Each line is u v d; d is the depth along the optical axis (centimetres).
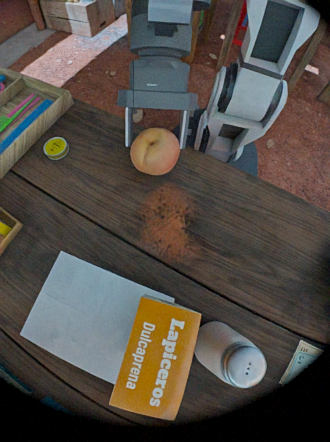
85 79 157.3
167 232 32.0
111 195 35.0
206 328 24.1
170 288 28.4
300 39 38.9
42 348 24.7
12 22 189.1
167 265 30.8
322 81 160.1
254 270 29.3
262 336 25.2
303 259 29.8
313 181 115.1
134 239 31.6
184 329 13.7
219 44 180.5
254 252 30.5
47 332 25.7
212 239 31.5
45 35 193.3
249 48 43.8
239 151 86.0
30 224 32.7
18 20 193.5
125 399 11.7
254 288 28.2
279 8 38.6
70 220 33.0
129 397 11.7
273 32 43.4
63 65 167.2
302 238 31.3
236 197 34.7
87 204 34.3
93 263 30.0
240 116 59.2
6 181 36.4
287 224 32.4
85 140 40.4
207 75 158.5
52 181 36.3
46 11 183.2
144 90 29.3
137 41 26.5
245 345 16.8
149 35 25.3
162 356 12.9
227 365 15.8
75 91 150.6
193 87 151.7
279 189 35.3
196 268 29.6
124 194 35.1
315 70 167.4
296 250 30.4
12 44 188.7
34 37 192.7
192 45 151.2
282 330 25.4
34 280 28.8
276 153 124.2
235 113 58.1
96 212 33.6
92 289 28.4
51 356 24.3
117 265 29.9
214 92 57.3
